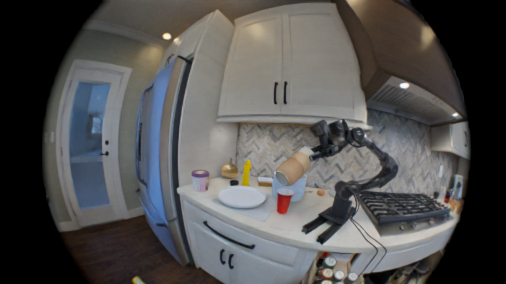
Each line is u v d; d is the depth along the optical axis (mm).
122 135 979
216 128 938
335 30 473
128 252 502
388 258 164
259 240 432
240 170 1201
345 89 523
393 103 469
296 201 649
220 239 549
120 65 659
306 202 651
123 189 993
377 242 221
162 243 811
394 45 163
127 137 1054
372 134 677
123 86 822
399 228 210
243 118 800
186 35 743
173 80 571
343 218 381
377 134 654
